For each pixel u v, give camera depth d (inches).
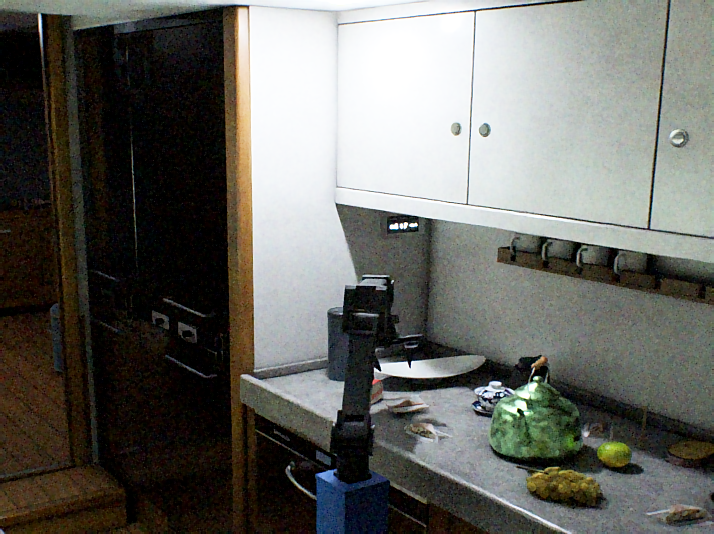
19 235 233.39
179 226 108.70
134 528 135.18
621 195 71.28
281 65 95.18
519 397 79.65
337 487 70.17
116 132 120.17
